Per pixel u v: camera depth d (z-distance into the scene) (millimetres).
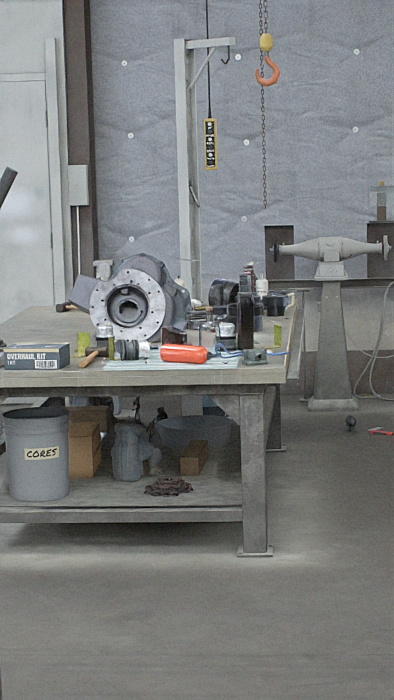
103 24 10350
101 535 7045
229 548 6765
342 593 6067
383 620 5721
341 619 5748
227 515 6642
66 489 6951
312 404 9925
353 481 7957
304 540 6858
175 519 6664
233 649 5454
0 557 6727
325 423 9516
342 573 6337
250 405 6545
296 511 7377
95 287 7271
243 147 10411
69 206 10256
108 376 6478
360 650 5402
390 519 7174
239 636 5592
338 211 10396
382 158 10321
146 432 8361
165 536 6996
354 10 10201
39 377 6502
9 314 10381
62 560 6653
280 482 7985
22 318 8367
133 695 5037
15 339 7528
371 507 7408
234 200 10448
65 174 10228
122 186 10495
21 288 10349
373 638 5524
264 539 6623
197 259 8749
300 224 10427
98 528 7171
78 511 6697
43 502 6851
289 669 5236
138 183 10482
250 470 6585
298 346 7320
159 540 6931
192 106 8632
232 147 10400
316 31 10236
